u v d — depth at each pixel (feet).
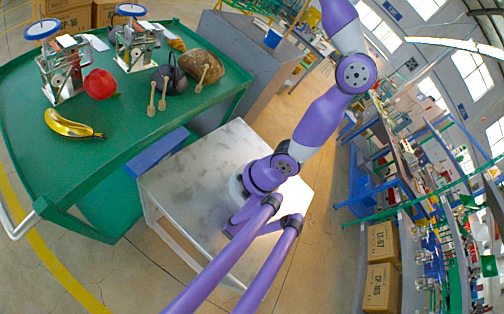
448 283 6.358
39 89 0.869
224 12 2.764
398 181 4.302
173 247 2.654
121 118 1.213
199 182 1.566
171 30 2.248
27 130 0.726
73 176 0.842
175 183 1.442
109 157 1.033
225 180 1.722
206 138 1.866
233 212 1.588
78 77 1.011
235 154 1.964
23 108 0.738
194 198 1.465
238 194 1.547
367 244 4.587
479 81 16.817
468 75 17.882
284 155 1.178
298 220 0.711
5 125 0.602
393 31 22.192
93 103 1.127
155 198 1.291
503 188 1.776
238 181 1.617
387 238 4.120
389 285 3.128
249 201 1.401
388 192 8.632
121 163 1.098
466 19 12.134
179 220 1.306
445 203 2.963
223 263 0.431
